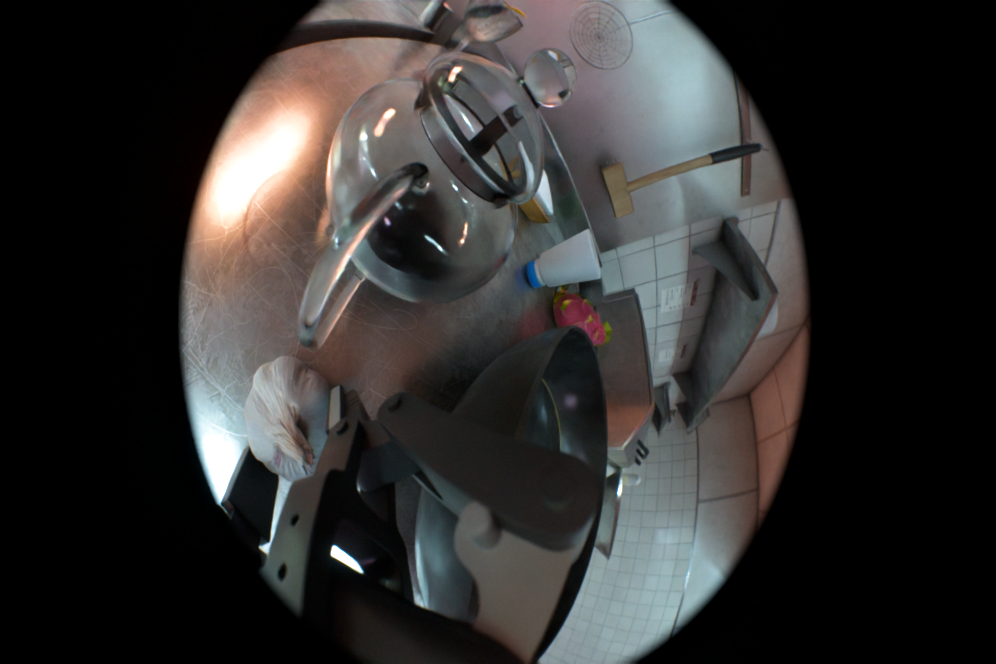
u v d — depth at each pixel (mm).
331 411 51
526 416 82
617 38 162
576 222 479
